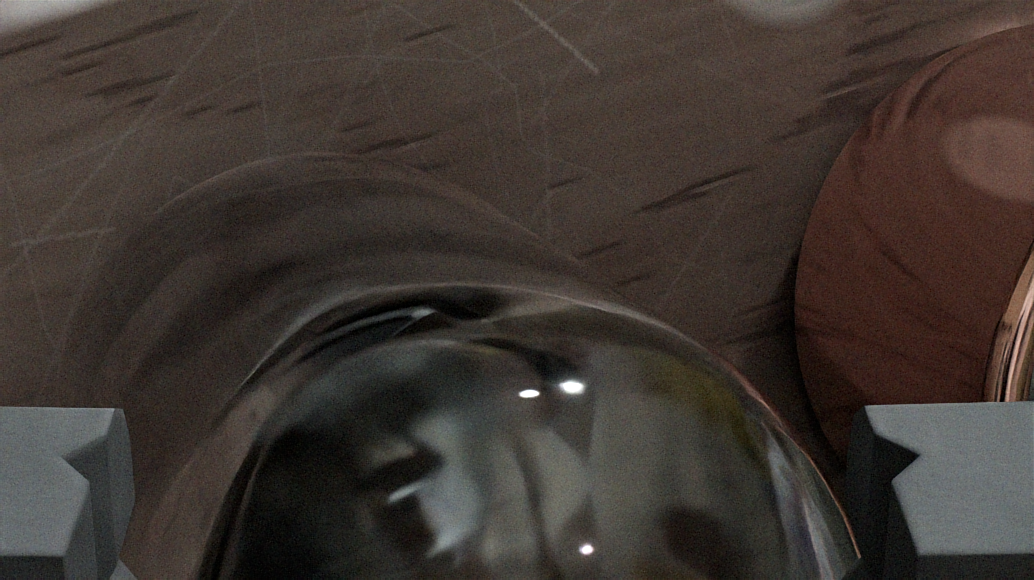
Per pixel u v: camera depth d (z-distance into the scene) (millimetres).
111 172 173
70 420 101
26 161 172
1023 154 158
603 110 181
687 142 183
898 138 176
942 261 160
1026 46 176
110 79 172
